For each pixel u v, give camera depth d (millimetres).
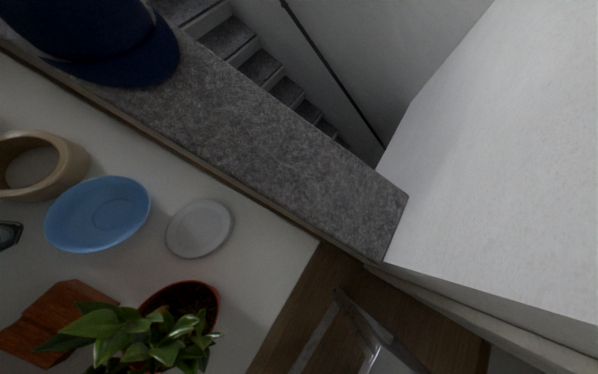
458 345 1371
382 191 601
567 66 335
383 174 1197
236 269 463
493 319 391
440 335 1335
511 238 257
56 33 353
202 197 468
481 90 595
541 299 195
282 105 539
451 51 1400
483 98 553
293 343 1008
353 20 1547
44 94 404
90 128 419
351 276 1194
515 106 403
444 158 565
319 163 543
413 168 760
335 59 1935
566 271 190
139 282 397
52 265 360
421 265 392
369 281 1229
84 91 660
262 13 1900
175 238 425
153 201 433
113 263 389
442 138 663
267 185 480
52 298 332
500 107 451
